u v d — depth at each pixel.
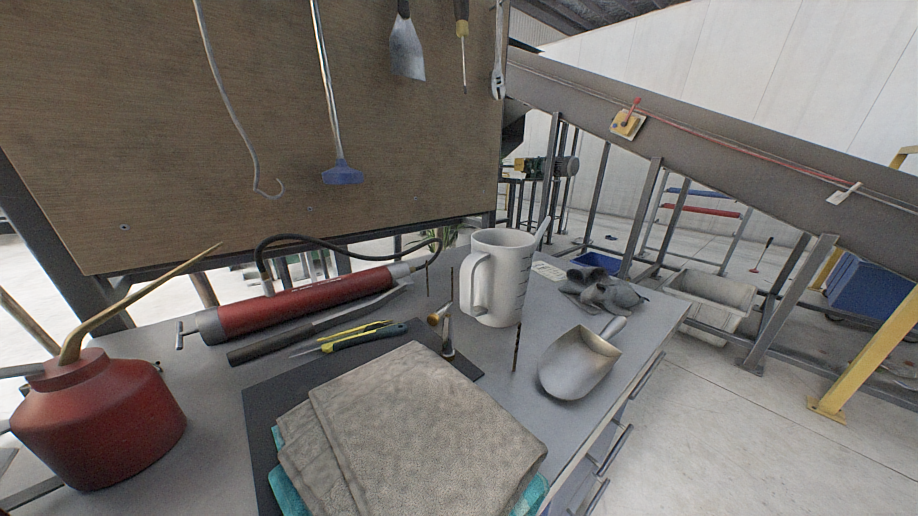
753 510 0.934
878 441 1.177
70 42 0.321
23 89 0.312
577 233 4.113
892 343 1.108
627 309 0.541
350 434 0.259
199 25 0.353
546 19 14.662
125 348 0.409
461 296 0.423
